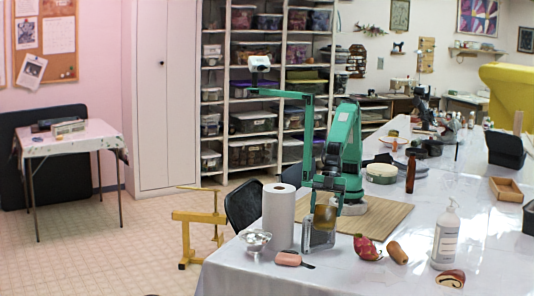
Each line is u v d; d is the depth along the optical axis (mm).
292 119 5324
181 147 4776
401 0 5965
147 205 4591
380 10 5878
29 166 3553
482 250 2157
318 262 2002
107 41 4411
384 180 2920
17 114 4108
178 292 3224
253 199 2761
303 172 2566
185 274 3448
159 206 4581
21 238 3806
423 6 6202
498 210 2630
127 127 4597
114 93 4606
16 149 4100
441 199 2748
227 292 1976
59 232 3955
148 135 4569
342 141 1886
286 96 2487
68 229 4019
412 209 2585
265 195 2027
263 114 5229
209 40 4922
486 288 1845
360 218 2405
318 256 2051
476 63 7031
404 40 6208
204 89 4736
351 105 2103
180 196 4841
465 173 3235
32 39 4024
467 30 6716
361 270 1954
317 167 5873
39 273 3315
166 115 4600
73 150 3672
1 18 3814
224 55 5065
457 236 1925
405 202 2676
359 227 2305
